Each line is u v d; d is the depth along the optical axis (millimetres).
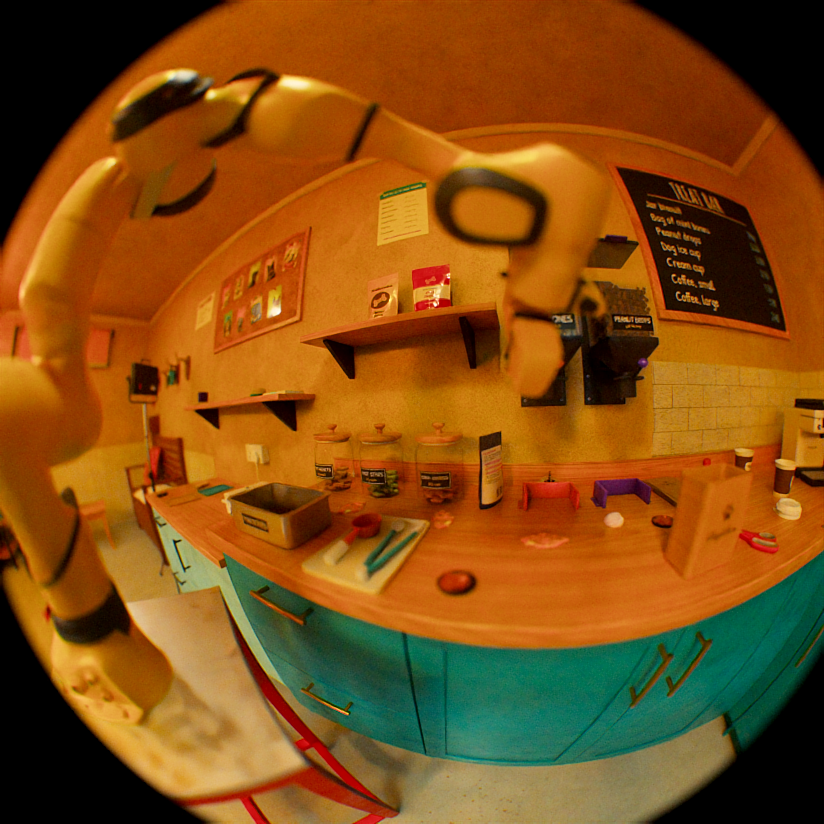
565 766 220
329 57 250
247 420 1161
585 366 686
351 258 917
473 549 431
